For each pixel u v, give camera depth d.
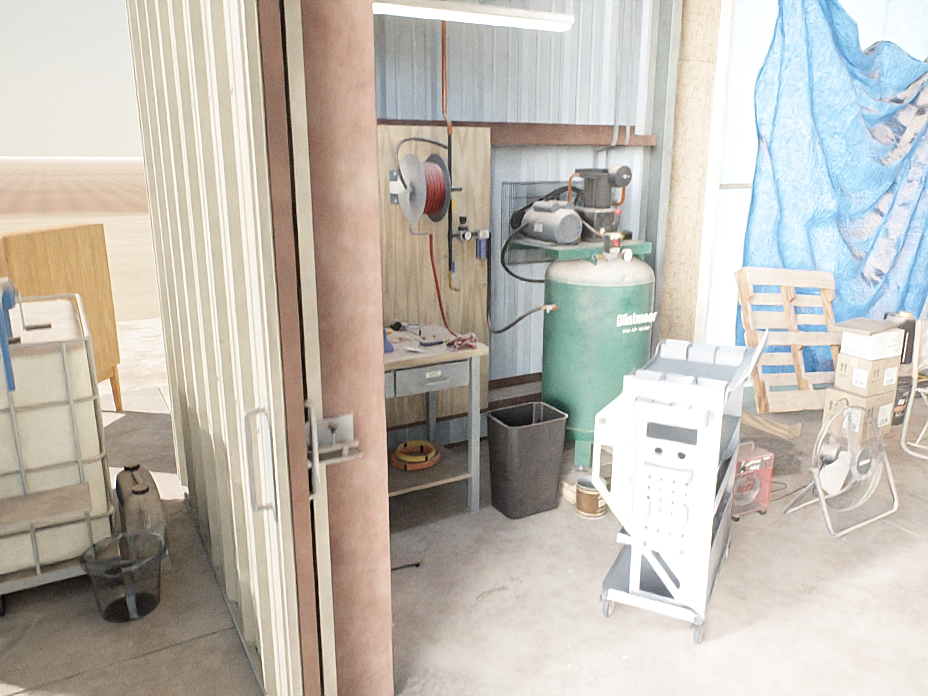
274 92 1.690
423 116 4.033
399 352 3.493
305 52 1.873
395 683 2.577
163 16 2.657
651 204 4.935
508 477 3.669
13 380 2.659
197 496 3.436
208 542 3.408
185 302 3.187
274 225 1.757
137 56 3.438
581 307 3.844
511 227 4.476
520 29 4.246
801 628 2.881
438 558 3.376
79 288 4.826
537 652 2.738
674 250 5.186
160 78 2.958
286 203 1.760
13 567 2.958
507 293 4.568
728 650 2.751
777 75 4.979
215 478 3.044
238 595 2.883
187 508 3.859
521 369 4.761
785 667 2.661
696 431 2.979
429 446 3.977
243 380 2.176
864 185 5.668
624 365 3.912
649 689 2.549
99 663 2.684
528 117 4.364
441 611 2.983
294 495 1.939
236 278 2.097
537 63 4.320
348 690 2.379
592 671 2.637
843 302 5.772
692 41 4.849
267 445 1.959
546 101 4.401
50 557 3.017
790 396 4.987
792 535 3.585
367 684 2.411
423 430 4.483
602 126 4.642
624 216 4.899
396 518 3.750
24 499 2.846
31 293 4.396
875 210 5.902
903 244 6.173
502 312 4.580
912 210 5.926
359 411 2.175
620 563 3.108
